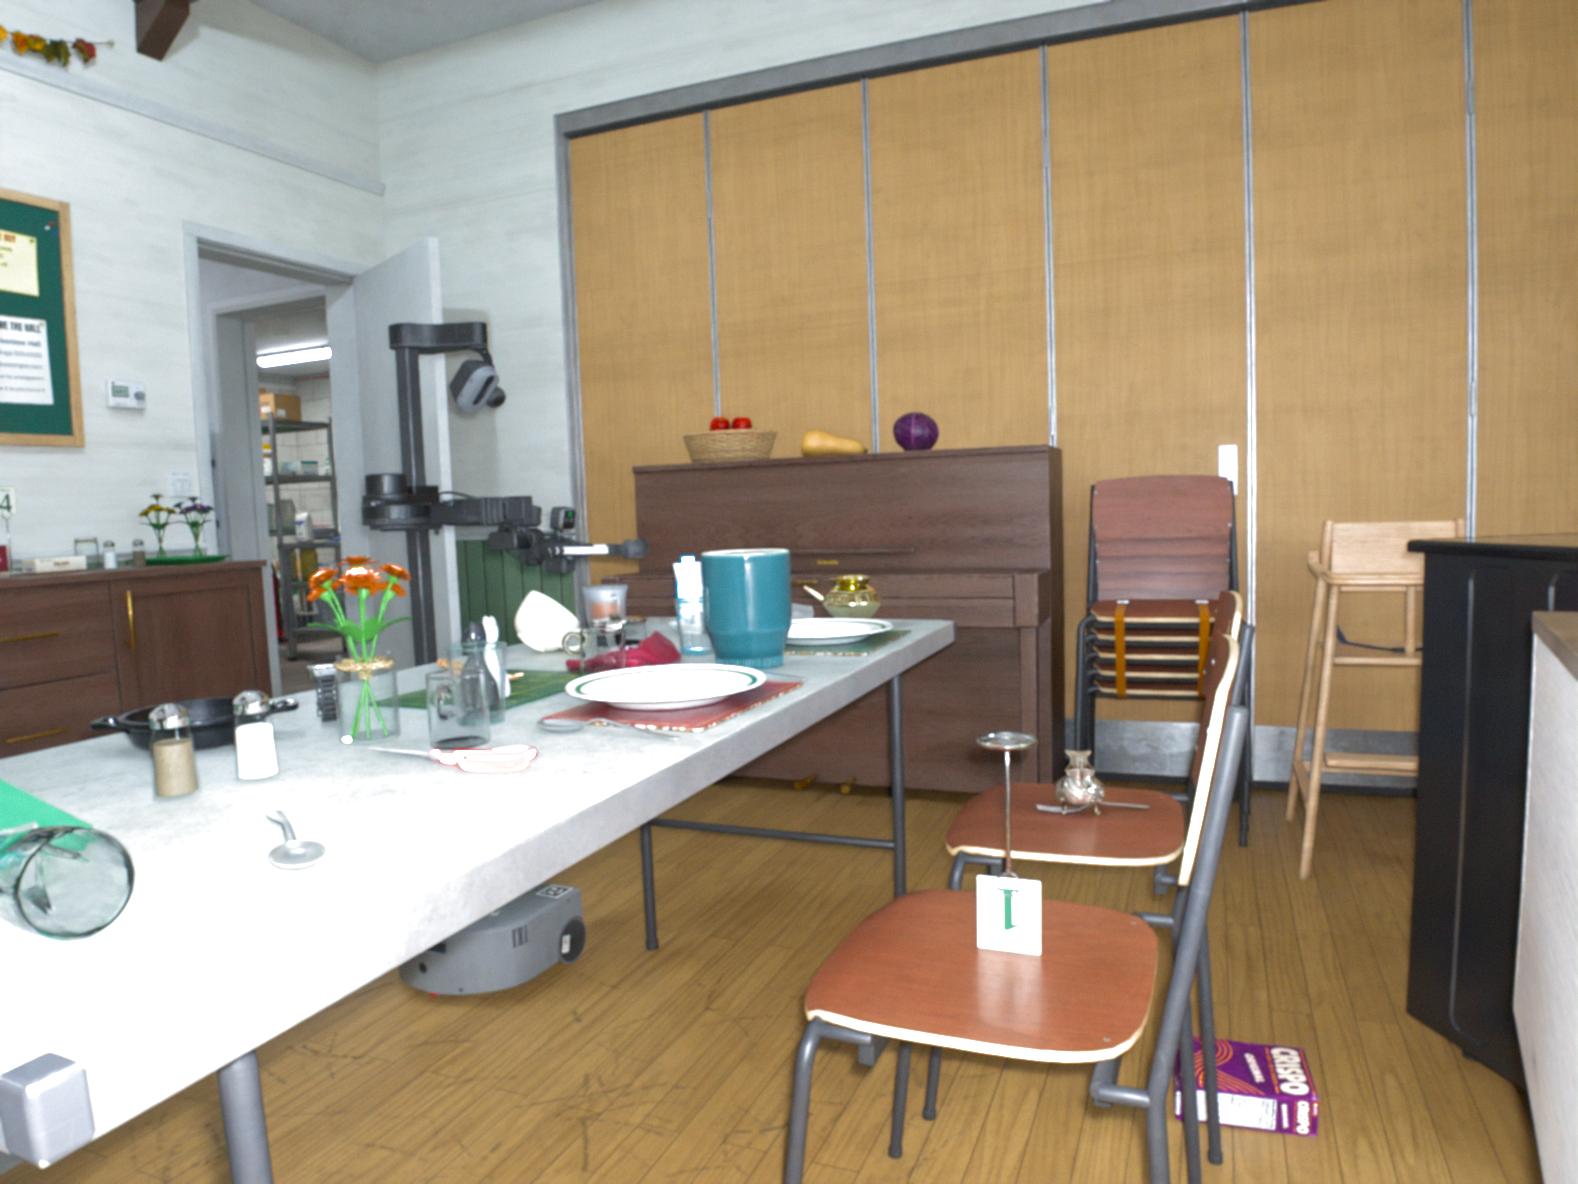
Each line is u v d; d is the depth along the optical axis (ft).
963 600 9.659
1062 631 11.015
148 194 10.989
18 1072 1.459
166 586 9.697
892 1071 5.726
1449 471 9.860
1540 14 9.139
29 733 8.467
